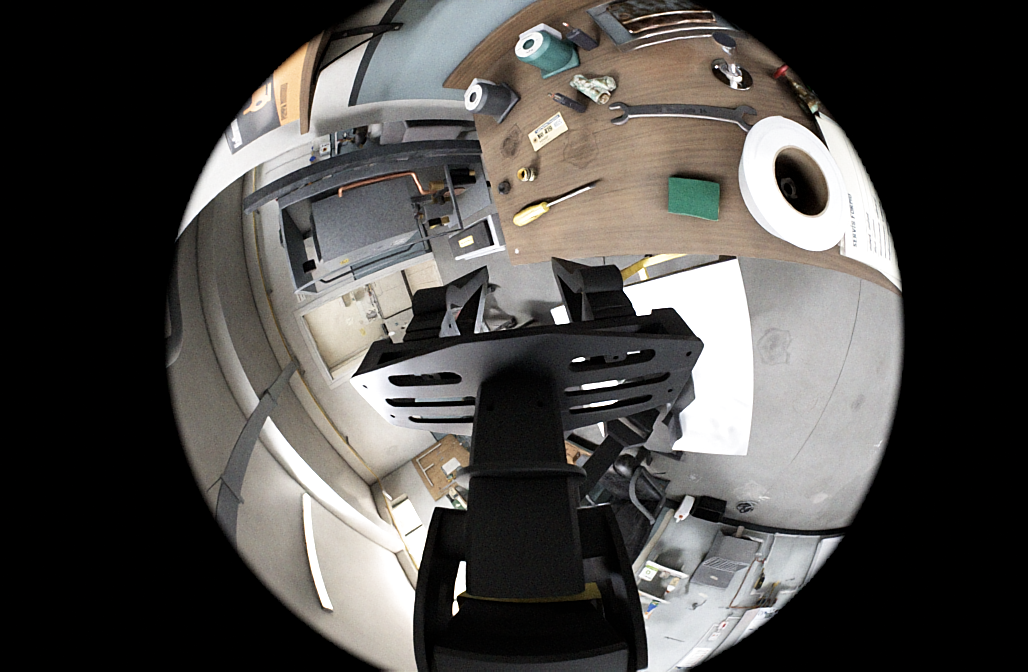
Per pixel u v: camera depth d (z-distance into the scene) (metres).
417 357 0.070
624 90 0.213
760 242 0.206
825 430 0.478
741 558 0.621
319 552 0.554
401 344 0.091
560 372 0.078
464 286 0.126
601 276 0.101
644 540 0.950
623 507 1.354
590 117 0.284
